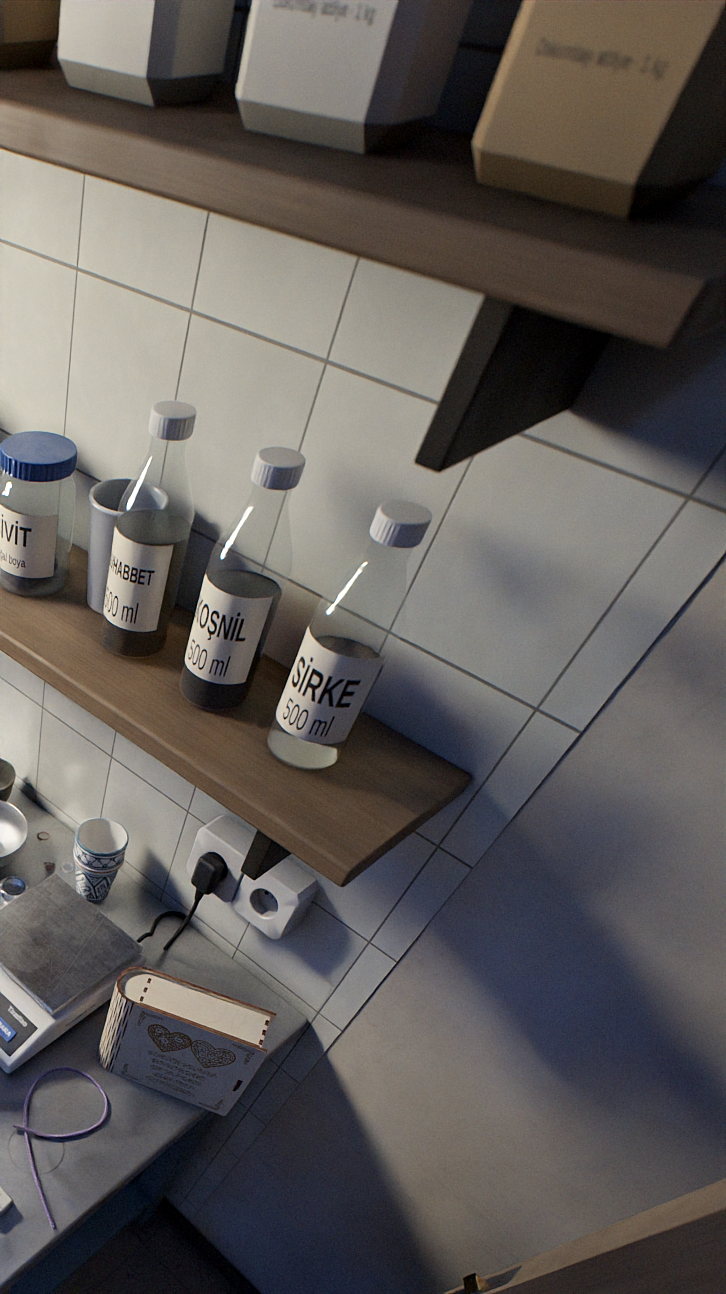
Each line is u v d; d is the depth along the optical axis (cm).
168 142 42.2
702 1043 65.0
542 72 34.4
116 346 70.1
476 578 58.5
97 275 67.7
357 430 59.0
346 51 38.9
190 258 61.2
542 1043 76.9
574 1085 76.8
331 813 63.7
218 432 67.3
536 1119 82.7
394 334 53.9
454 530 57.8
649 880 61.1
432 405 54.6
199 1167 151.3
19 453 70.8
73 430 78.6
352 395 58.0
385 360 55.2
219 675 67.2
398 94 39.2
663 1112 71.1
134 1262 172.4
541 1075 79.1
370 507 61.4
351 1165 112.8
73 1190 87.9
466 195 37.2
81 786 111.4
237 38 51.5
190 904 107.3
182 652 75.6
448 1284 110.9
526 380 42.7
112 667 74.0
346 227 38.2
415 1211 107.4
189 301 63.1
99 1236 154.8
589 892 65.2
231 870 91.6
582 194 35.9
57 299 71.9
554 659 57.5
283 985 101.8
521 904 70.4
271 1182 133.4
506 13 42.2
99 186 63.4
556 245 33.2
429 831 73.2
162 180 43.3
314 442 61.8
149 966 105.5
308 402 60.5
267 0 39.8
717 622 49.6
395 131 41.1
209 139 42.6
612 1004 69.1
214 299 61.6
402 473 58.3
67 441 72.5
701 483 46.5
